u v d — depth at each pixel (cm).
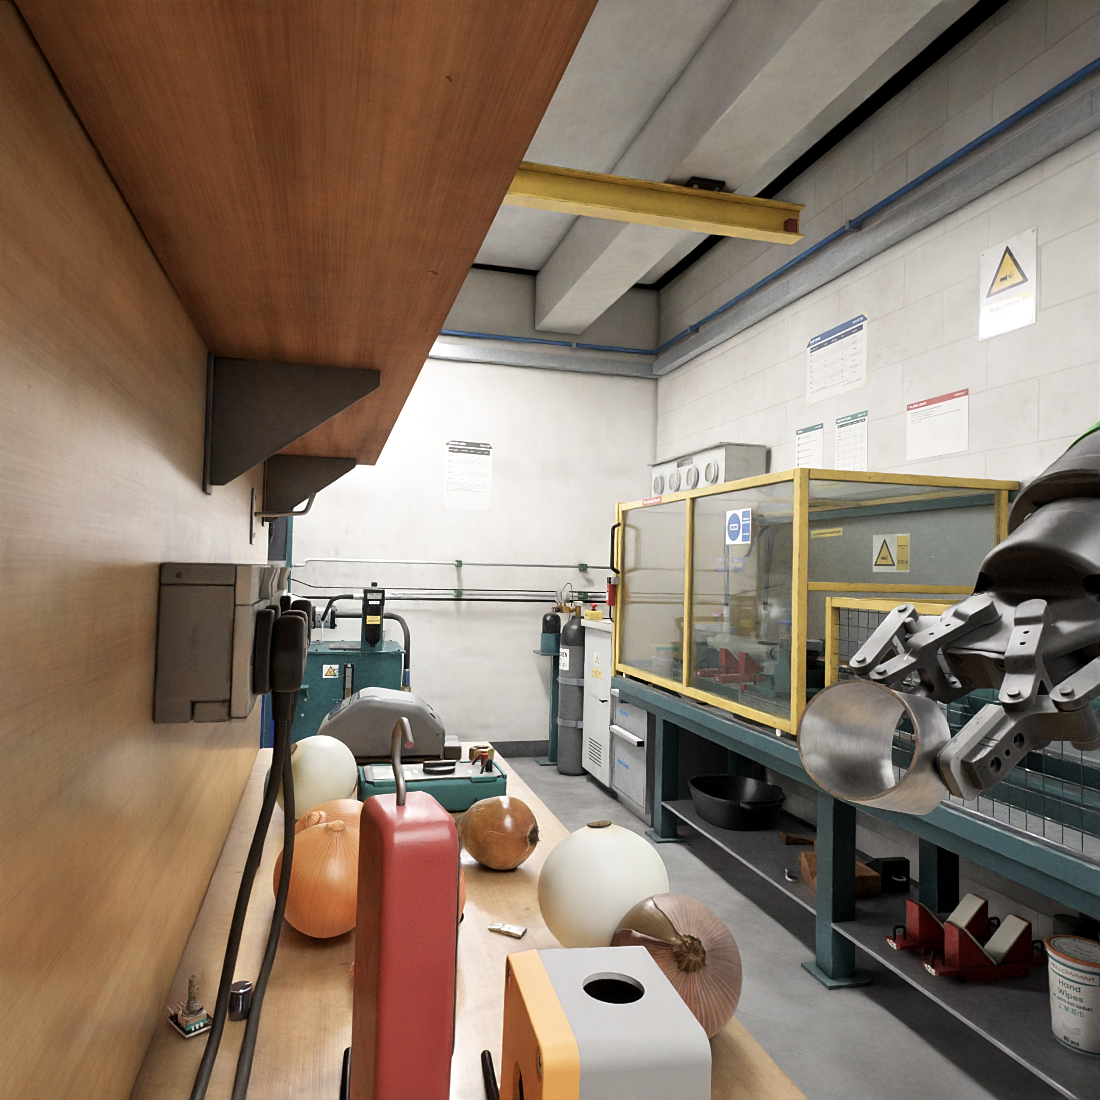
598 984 39.3
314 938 59.8
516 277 515.0
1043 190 249.9
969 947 206.0
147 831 43.0
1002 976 208.0
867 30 228.7
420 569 494.7
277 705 48.3
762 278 410.2
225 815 78.9
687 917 48.0
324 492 481.3
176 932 53.6
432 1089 30.4
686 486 429.6
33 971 26.5
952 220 285.7
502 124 27.1
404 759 111.7
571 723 464.6
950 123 288.7
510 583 508.9
